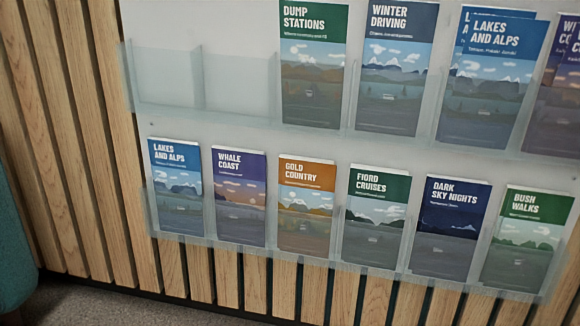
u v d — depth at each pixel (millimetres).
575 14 581
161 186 865
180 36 729
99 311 1121
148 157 861
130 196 926
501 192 736
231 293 999
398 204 766
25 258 923
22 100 869
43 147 915
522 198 716
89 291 1178
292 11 615
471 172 731
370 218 791
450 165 733
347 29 665
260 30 695
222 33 710
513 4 601
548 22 551
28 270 936
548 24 552
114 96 818
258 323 1107
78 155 904
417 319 915
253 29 696
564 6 588
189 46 733
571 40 557
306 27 625
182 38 729
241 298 1029
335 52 639
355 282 904
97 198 950
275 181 824
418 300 891
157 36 737
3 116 900
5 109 890
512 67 597
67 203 980
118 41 763
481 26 572
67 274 1190
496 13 597
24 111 881
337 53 639
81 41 778
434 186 742
